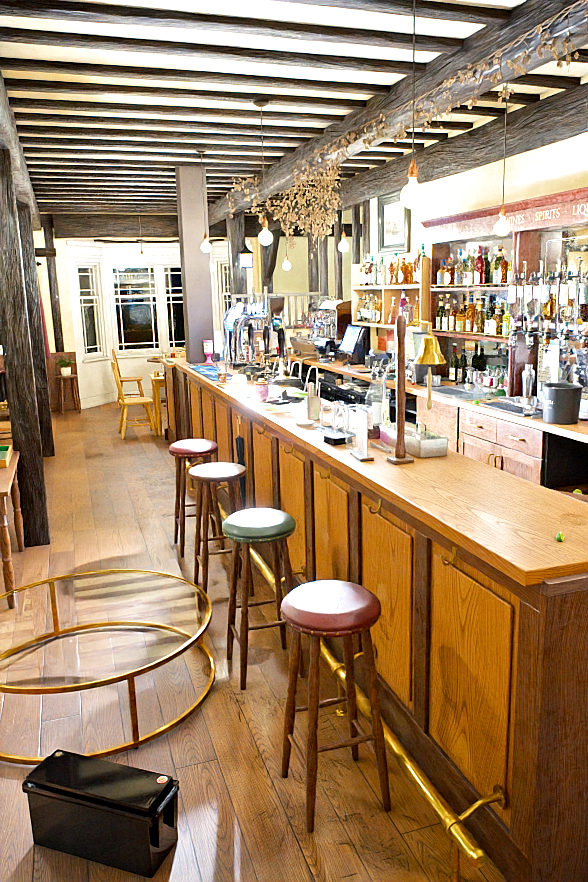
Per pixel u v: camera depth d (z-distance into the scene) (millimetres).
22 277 4726
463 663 2272
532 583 1775
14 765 2709
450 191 5769
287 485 4019
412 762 2330
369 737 2370
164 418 10124
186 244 6846
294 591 2410
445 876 2149
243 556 3109
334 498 3291
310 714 2288
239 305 6685
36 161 6331
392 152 6439
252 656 3472
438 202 5964
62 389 10592
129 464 7446
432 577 2451
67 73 3821
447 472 2707
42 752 2782
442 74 3756
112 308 11544
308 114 4956
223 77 3997
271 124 5264
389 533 2733
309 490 3624
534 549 1900
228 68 3915
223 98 4399
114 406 11324
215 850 2272
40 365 7689
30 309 7550
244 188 7905
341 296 8387
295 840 2305
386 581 2802
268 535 3056
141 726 2933
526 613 1909
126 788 2213
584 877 2072
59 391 10771
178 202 6885
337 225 8217
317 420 3848
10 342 4773
